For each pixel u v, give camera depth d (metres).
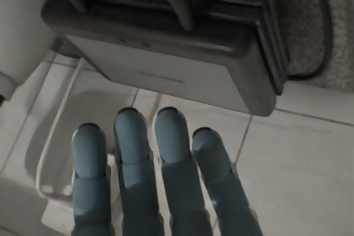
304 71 0.607
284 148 0.640
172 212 0.191
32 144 0.806
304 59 0.575
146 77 0.545
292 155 0.632
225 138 0.677
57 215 0.678
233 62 0.414
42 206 0.752
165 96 0.741
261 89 0.471
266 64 0.478
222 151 0.172
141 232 0.185
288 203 0.611
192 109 0.715
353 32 0.509
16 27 0.588
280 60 0.505
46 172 0.773
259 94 0.478
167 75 0.511
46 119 0.815
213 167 0.173
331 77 0.595
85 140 0.180
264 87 0.475
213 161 0.171
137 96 0.761
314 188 0.606
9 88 0.620
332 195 0.594
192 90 0.530
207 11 0.420
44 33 0.625
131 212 0.194
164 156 0.188
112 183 0.679
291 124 0.648
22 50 0.603
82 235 0.183
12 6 0.582
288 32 0.526
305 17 0.484
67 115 0.800
